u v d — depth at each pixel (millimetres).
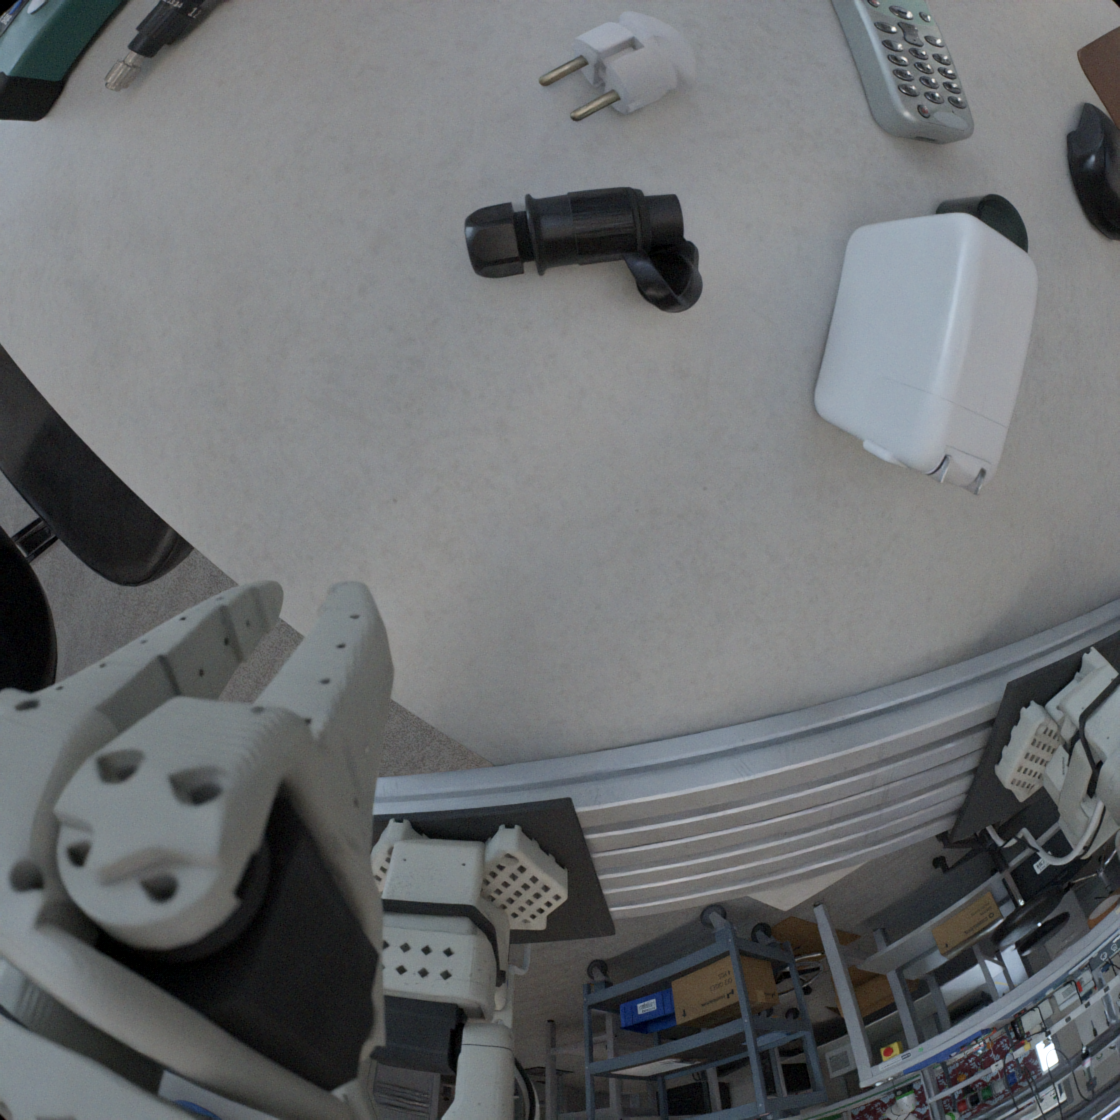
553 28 141
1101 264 163
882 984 2029
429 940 170
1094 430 208
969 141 149
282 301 190
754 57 144
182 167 156
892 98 131
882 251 151
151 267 176
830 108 153
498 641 260
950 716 240
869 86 140
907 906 1983
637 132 164
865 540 239
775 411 213
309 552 239
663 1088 1545
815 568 245
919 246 129
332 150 163
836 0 118
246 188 166
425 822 252
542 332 200
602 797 260
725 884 300
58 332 181
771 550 241
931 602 255
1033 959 2534
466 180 173
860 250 166
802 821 268
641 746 286
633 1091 3782
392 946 165
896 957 1696
